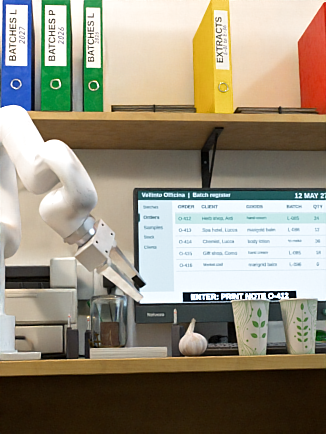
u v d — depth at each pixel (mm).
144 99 2385
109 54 2397
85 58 2078
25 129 1674
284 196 2125
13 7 2076
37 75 2361
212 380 2151
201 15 2451
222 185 2366
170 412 2124
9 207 1787
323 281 2097
